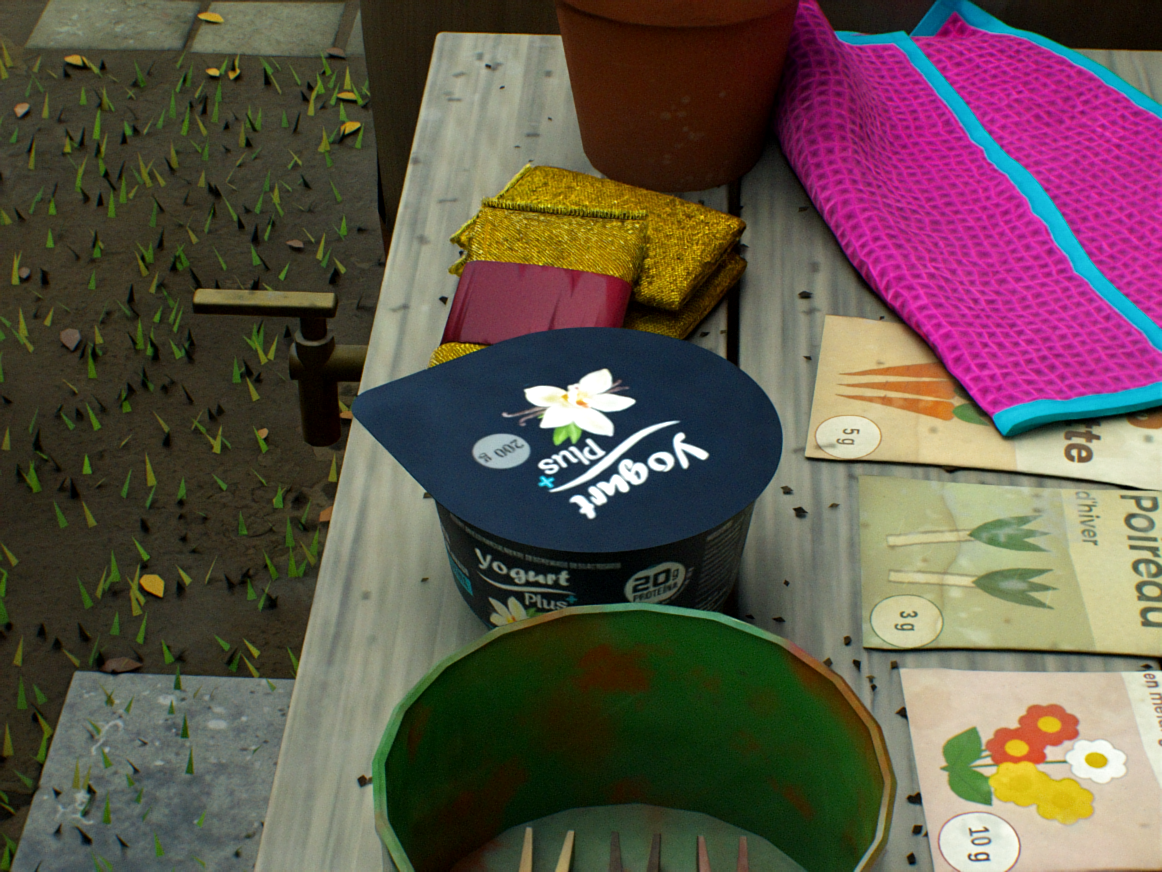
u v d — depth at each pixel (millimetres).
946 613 726
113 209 2456
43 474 2124
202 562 2030
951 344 818
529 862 630
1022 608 727
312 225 2447
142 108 2635
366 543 755
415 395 714
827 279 873
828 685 604
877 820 568
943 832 656
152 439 2164
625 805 662
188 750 1847
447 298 861
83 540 2053
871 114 936
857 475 783
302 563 2029
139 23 2781
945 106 959
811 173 893
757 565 747
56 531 2062
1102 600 729
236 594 1997
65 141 2579
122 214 2463
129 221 2453
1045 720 688
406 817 604
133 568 2024
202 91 2664
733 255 866
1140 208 903
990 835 654
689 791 656
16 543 2049
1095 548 748
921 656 714
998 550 748
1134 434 797
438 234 896
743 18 863
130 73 2697
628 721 644
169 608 1984
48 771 1829
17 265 2369
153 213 2441
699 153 908
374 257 2400
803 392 819
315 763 679
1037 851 649
